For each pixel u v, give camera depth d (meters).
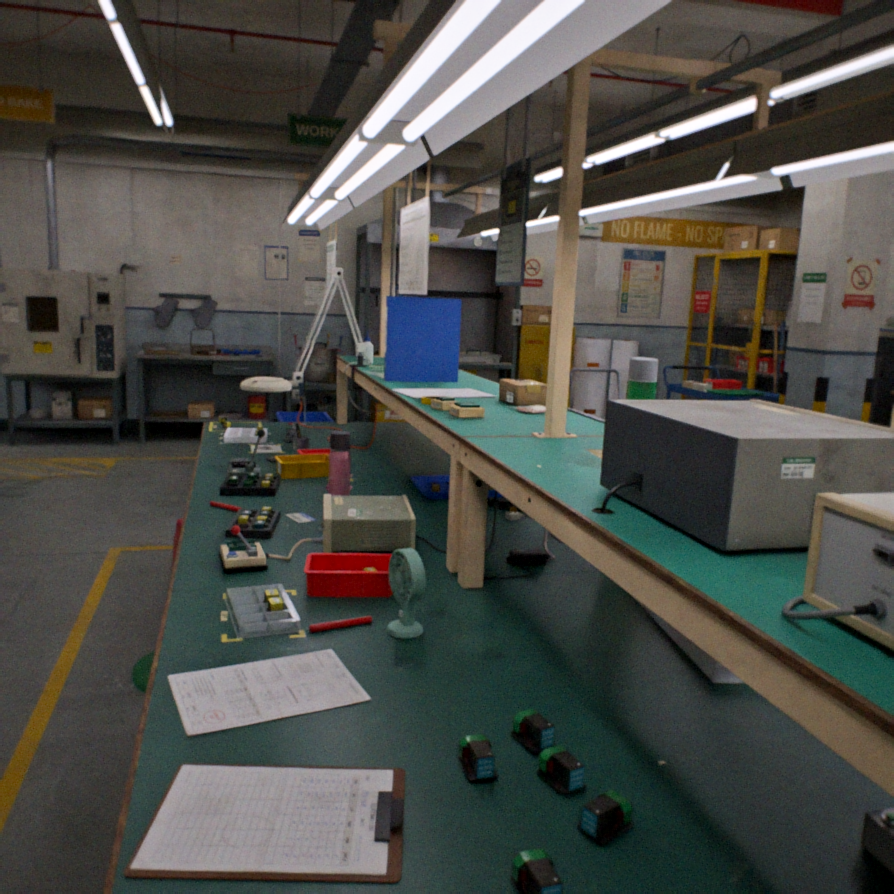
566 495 1.373
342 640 1.592
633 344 8.346
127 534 4.658
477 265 8.405
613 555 1.141
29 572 3.990
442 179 7.807
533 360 8.244
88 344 6.902
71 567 4.084
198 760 1.169
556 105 8.332
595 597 1.882
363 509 2.173
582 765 1.123
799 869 0.994
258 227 7.851
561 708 1.363
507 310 8.235
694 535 1.125
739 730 1.316
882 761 0.668
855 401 4.950
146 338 7.790
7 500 5.262
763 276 7.867
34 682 2.905
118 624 3.428
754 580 0.983
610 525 1.200
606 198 2.554
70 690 2.859
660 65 1.842
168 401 7.951
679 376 9.290
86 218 7.464
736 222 9.099
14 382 7.577
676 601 0.979
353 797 1.092
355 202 2.830
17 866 1.993
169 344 7.813
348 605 1.771
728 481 1.047
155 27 6.351
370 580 1.814
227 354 7.468
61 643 3.226
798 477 1.068
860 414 4.978
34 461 6.418
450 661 1.520
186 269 7.762
